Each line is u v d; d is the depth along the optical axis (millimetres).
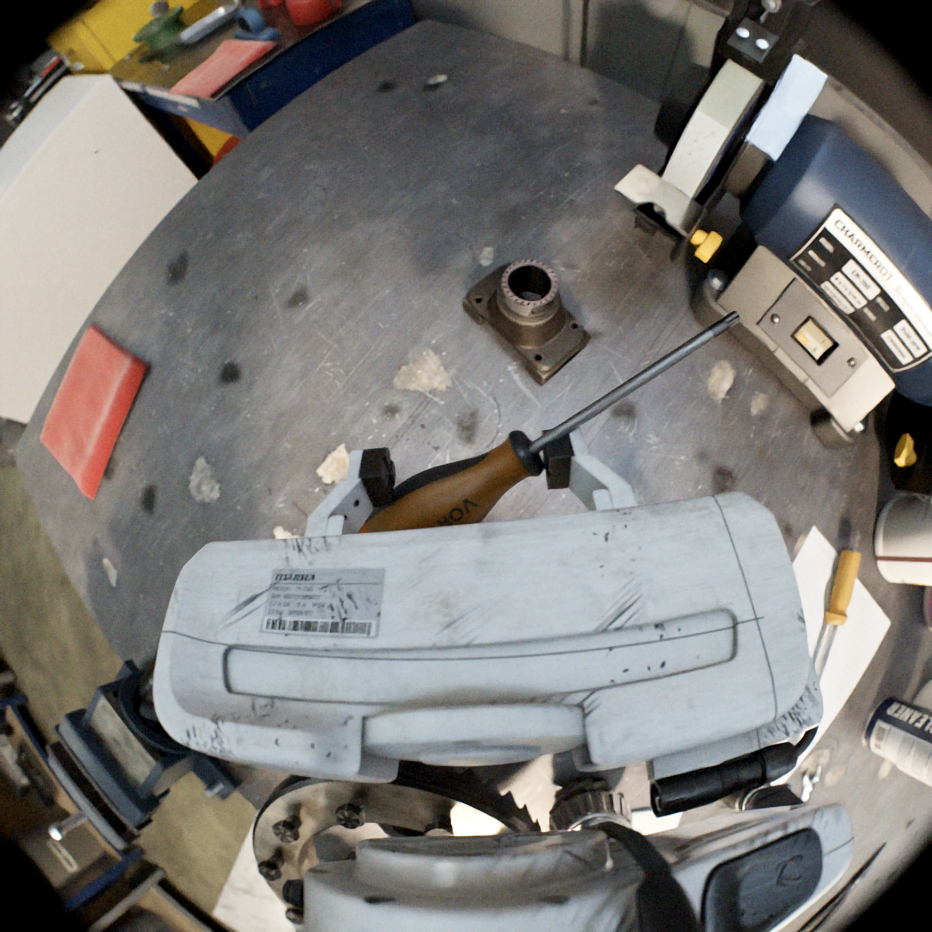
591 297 363
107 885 970
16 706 1286
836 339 262
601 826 92
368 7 508
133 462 380
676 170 221
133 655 355
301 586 123
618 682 97
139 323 403
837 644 302
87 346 400
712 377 346
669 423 344
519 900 51
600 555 119
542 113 398
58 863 707
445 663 107
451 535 130
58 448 389
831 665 300
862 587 306
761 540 112
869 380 258
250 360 381
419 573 123
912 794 246
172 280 406
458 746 90
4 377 793
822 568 315
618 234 370
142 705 112
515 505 346
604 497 141
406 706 98
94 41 465
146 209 948
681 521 122
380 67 432
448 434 357
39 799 1051
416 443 358
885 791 258
